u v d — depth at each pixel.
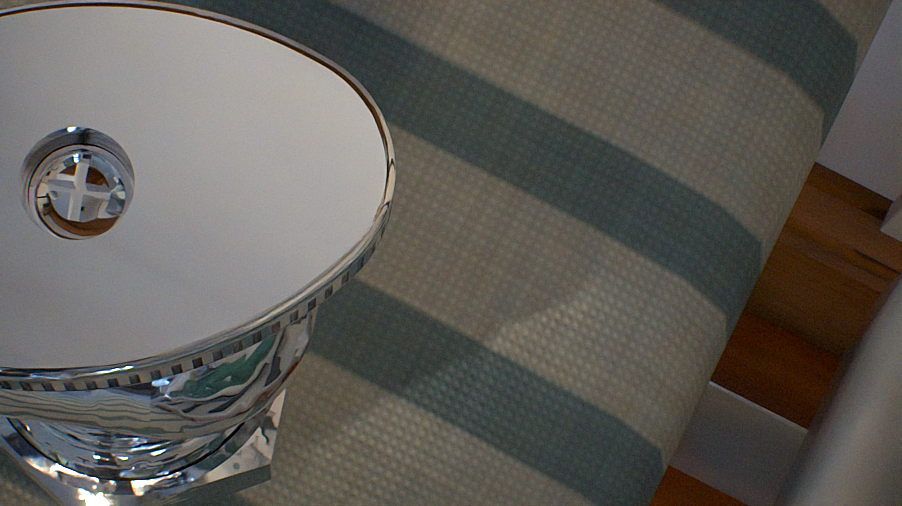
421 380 0.214
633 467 0.218
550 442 0.214
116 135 0.142
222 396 0.161
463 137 0.219
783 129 0.225
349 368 0.214
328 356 0.214
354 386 0.213
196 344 0.139
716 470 0.247
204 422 0.163
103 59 0.143
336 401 0.213
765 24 0.225
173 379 0.159
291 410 0.212
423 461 0.212
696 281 0.220
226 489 0.191
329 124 0.143
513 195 0.218
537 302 0.216
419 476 0.212
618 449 0.217
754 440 0.246
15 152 0.141
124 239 0.140
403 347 0.214
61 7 0.143
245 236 0.141
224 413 0.163
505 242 0.217
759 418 0.248
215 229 0.141
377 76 0.220
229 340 0.140
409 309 0.215
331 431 0.212
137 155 0.142
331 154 0.142
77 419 0.163
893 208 0.932
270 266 0.141
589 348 0.216
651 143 0.221
